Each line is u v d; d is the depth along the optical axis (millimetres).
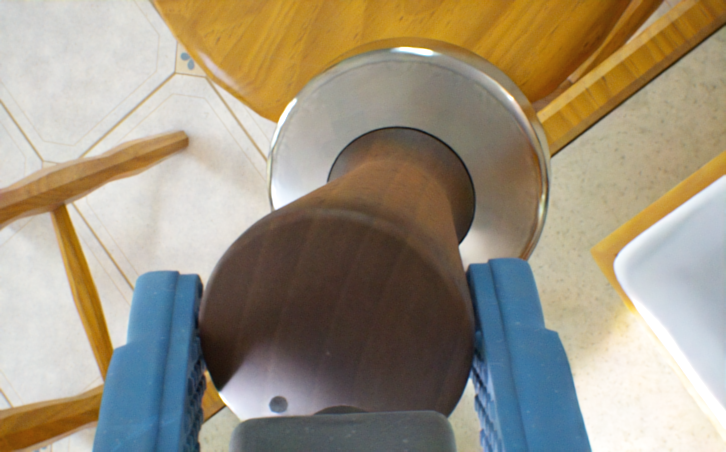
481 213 277
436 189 256
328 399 214
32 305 1655
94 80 1587
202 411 222
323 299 209
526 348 210
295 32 823
